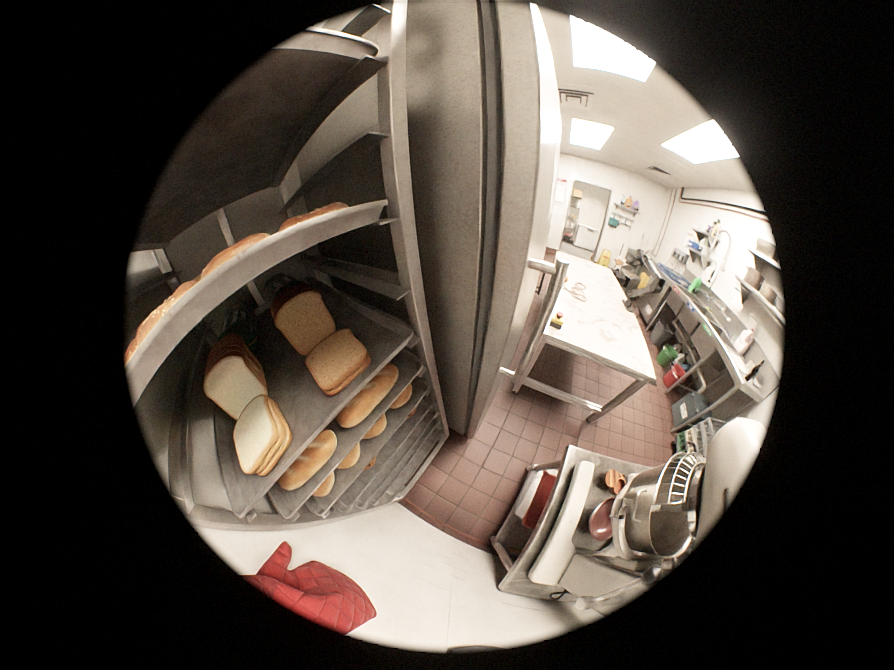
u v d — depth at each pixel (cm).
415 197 22.2
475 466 90.9
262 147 8.4
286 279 36.6
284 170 21.8
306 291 25.6
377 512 40.8
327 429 24.2
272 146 10.1
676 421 67.7
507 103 8.6
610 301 106.5
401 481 60.0
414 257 22.6
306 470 16.8
